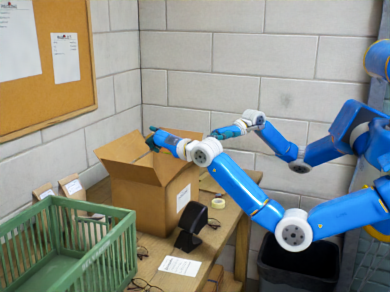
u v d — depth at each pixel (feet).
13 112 4.147
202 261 3.960
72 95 5.020
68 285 2.654
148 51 6.496
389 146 3.384
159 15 6.219
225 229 4.557
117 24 5.821
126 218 3.385
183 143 3.549
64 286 2.611
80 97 5.179
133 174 4.141
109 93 5.870
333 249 6.094
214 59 6.106
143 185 4.245
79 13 4.936
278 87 5.870
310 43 5.506
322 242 6.223
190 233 4.119
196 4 5.939
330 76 5.545
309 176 6.132
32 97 4.374
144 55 6.547
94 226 3.726
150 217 4.348
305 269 6.460
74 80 5.015
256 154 6.358
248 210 3.361
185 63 6.315
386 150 3.417
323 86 5.624
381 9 5.050
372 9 5.088
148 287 3.574
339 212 3.067
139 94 6.744
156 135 3.716
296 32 5.528
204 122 6.523
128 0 6.019
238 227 6.386
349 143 4.180
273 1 5.512
